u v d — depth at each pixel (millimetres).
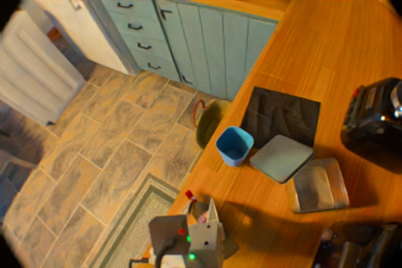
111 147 1574
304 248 373
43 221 1372
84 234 1303
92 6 1181
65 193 1452
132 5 1076
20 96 1390
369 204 388
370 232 240
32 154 1651
